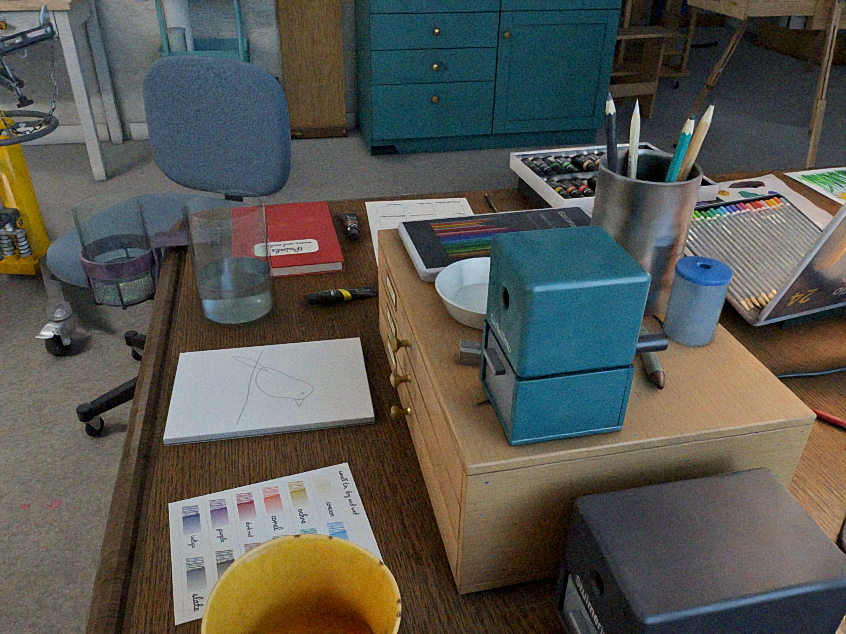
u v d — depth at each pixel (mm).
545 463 418
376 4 3054
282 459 576
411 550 500
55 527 1466
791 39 5708
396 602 358
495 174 3286
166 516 523
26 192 2217
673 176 491
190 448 585
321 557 395
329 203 1033
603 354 394
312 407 621
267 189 1708
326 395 636
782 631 373
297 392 639
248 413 613
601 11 3285
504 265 394
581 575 408
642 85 3983
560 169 1041
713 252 811
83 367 1943
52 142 3539
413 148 3506
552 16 3247
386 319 679
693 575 362
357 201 1042
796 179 1146
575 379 400
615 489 444
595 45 3371
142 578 476
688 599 350
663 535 384
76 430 1722
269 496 541
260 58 3557
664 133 3877
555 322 375
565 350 387
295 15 3431
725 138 3819
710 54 5732
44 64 3360
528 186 1049
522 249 395
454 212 1012
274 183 1696
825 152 3645
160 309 789
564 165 1063
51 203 2906
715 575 363
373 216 995
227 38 3436
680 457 442
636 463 435
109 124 3505
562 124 3538
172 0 3182
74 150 3469
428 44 3191
